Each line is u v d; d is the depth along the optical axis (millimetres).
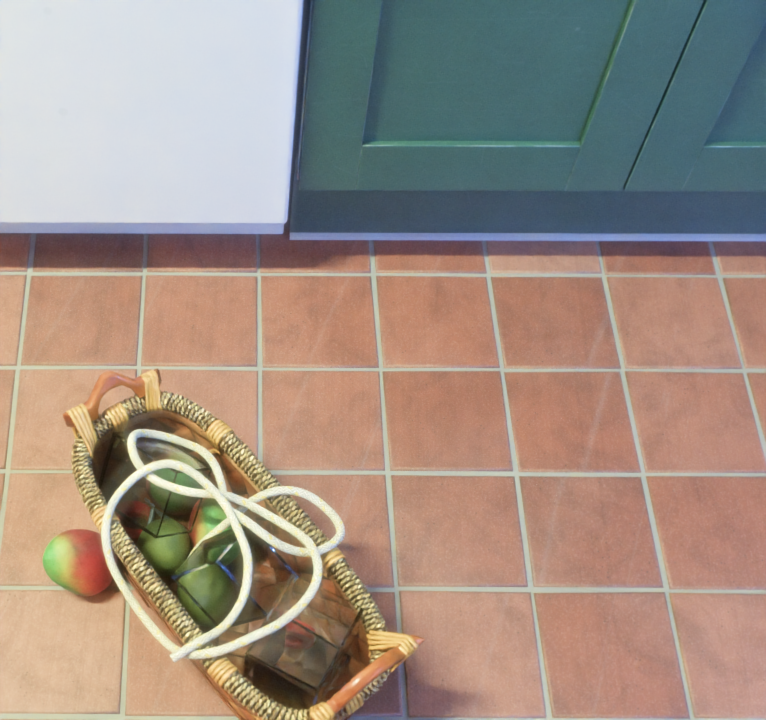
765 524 1292
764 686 1199
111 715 1191
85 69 1166
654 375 1392
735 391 1381
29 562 1273
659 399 1375
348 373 1395
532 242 1494
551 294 1453
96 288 1461
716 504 1305
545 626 1234
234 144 1255
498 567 1268
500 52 1166
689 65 1169
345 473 1330
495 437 1349
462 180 1317
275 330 1427
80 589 1212
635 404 1372
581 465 1332
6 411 1371
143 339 1422
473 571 1265
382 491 1315
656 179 1312
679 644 1225
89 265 1480
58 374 1396
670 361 1401
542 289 1457
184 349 1413
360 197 1430
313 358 1406
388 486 1322
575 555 1275
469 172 1305
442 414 1365
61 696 1198
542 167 1298
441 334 1423
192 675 1208
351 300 1450
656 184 1320
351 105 1220
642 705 1190
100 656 1219
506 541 1283
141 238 1502
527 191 1418
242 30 1122
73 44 1139
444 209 1447
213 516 1211
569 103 1224
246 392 1382
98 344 1418
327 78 1188
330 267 1475
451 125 1253
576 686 1201
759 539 1282
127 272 1477
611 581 1259
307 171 1306
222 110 1212
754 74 1188
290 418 1364
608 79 1186
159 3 1096
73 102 1204
